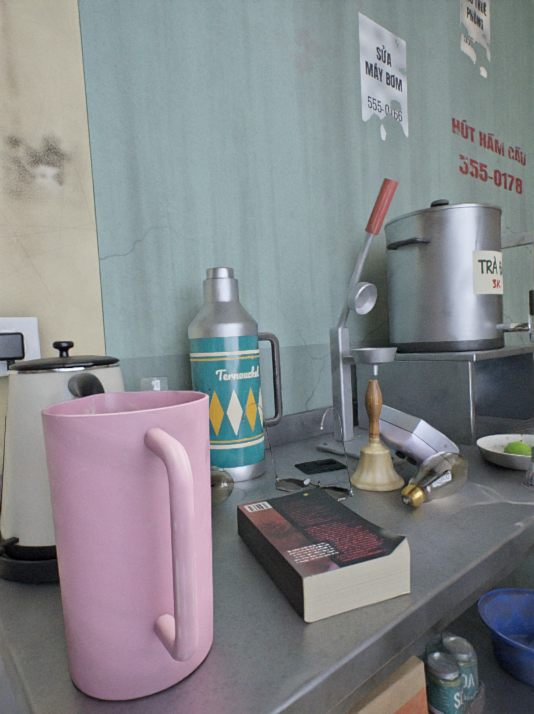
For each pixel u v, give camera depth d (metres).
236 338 0.727
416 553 0.471
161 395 0.400
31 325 0.668
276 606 0.392
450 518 0.552
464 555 0.462
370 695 0.708
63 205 0.725
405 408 0.989
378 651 0.350
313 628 0.361
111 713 0.291
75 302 0.736
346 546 0.414
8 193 0.677
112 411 0.407
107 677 0.298
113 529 0.289
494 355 0.914
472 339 0.954
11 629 0.384
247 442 0.739
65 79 0.728
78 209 0.739
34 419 0.471
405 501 0.587
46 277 0.709
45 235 0.708
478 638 1.099
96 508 0.289
